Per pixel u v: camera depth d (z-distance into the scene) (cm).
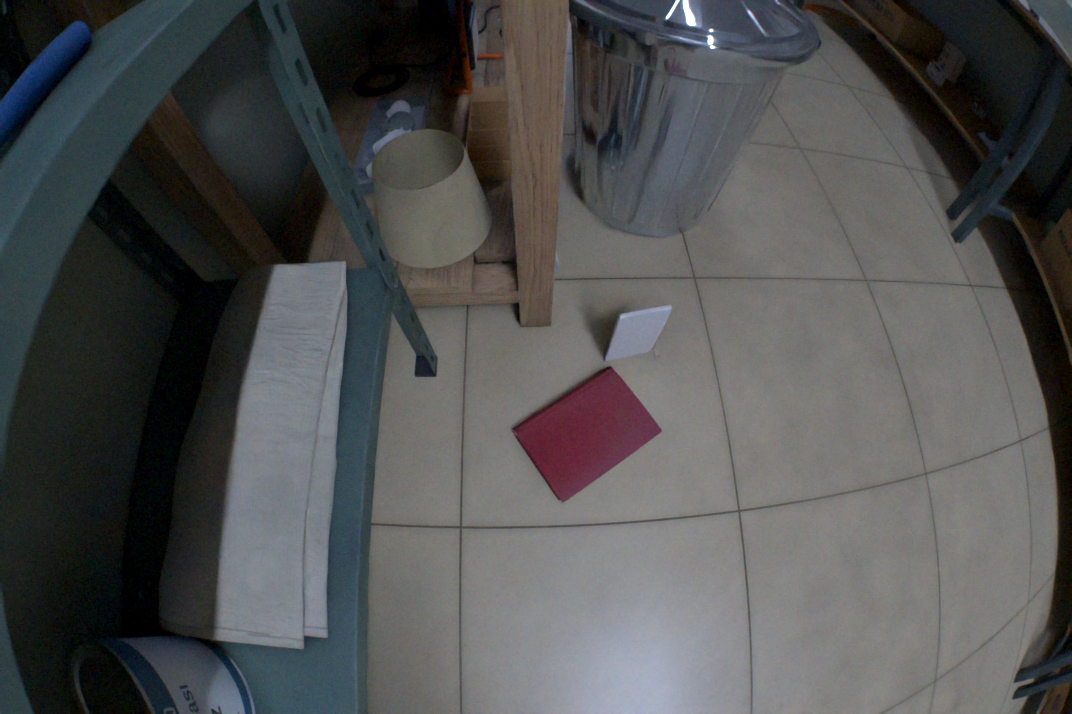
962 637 48.0
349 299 53.6
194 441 40.2
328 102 104.5
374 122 93.2
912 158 111.2
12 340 8.6
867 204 99.7
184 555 34.9
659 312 67.4
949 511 62.1
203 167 48.4
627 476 71.5
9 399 8.3
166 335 52.5
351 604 37.6
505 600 63.1
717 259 91.2
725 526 66.6
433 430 76.3
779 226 95.5
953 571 56.0
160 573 37.7
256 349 45.3
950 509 62.2
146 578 37.3
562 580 64.3
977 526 59.1
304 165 94.6
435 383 80.3
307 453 43.6
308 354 46.8
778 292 87.0
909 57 114.7
